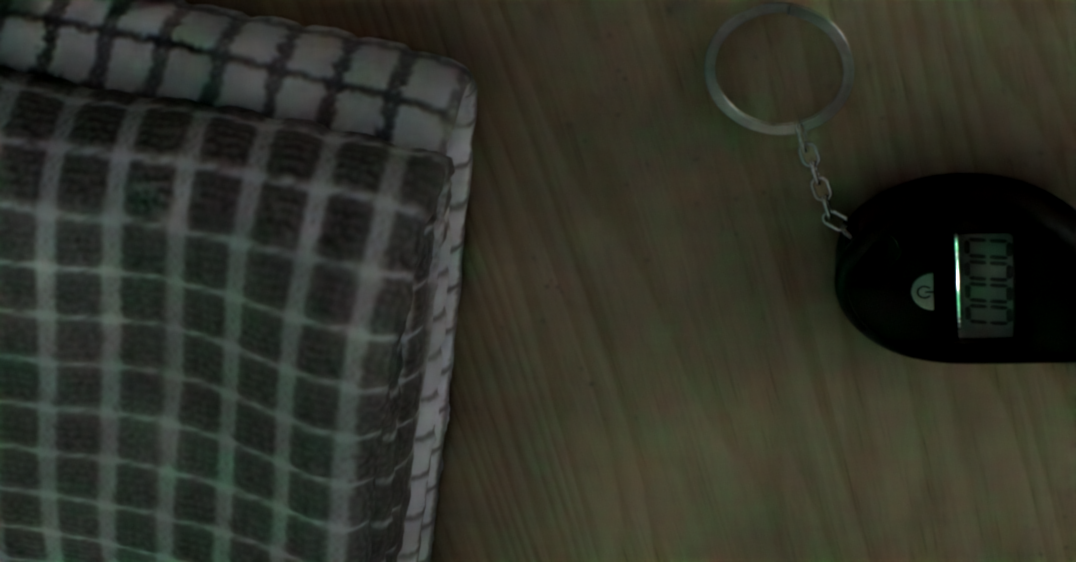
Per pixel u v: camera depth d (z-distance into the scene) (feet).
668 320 1.503
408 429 1.387
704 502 1.607
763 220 1.437
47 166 1.235
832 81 1.360
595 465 1.599
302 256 1.234
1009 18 1.310
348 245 1.229
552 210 1.458
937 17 1.318
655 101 1.390
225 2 1.388
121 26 1.312
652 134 1.407
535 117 1.412
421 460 1.500
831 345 1.496
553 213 1.459
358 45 1.319
